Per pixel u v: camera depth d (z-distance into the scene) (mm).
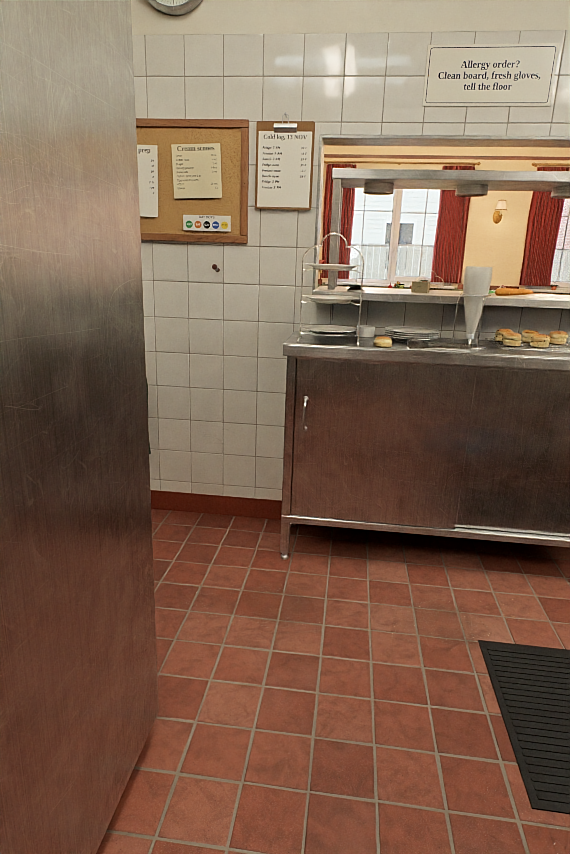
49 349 816
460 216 6918
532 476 2120
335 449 2164
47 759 895
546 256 6912
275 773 1360
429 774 1374
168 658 1735
